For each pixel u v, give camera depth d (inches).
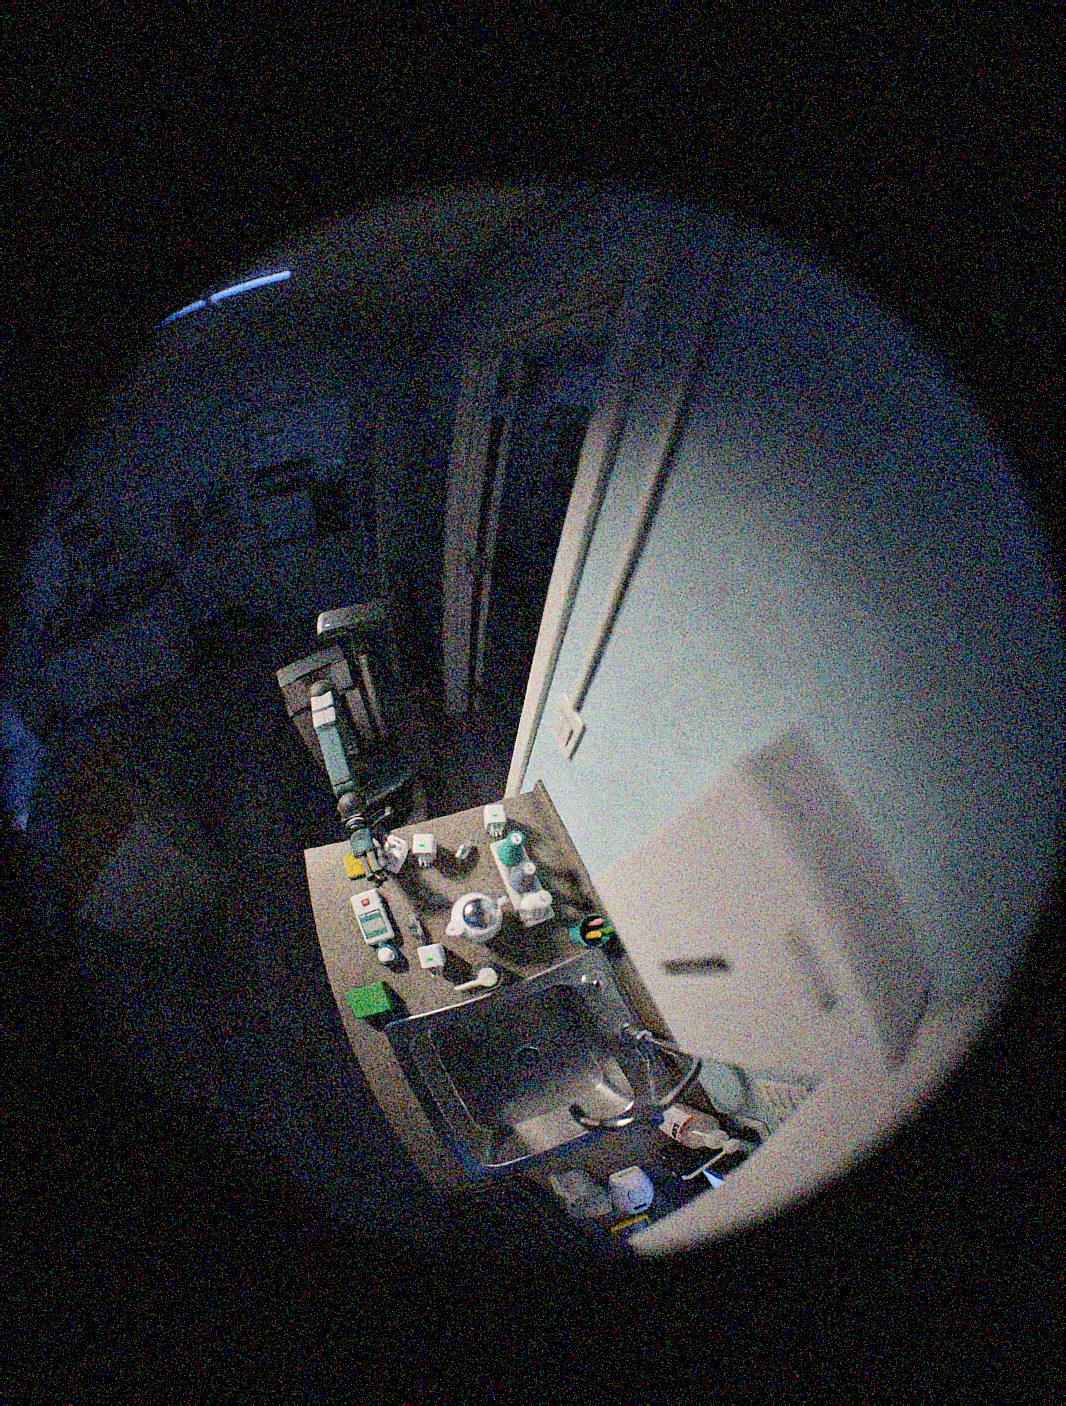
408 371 53.70
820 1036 3.89
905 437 2.46
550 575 151.20
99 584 33.34
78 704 36.99
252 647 83.06
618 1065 17.33
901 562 4.49
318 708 30.08
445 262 13.01
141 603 42.65
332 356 38.98
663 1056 17.83
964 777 3.54
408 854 27.42
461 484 42.43
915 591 4.36
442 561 54.91
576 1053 21.70
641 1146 10.88
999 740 2.38
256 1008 29.56
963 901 2.81
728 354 5.68
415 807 56.72
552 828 31.30
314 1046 29.43
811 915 5.11
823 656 7.85
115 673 46.17
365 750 48.70
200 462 39.46
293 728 71.50
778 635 9.26
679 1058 16.25
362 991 17.54
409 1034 16.91
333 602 109.51
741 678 11.18
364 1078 28.35
